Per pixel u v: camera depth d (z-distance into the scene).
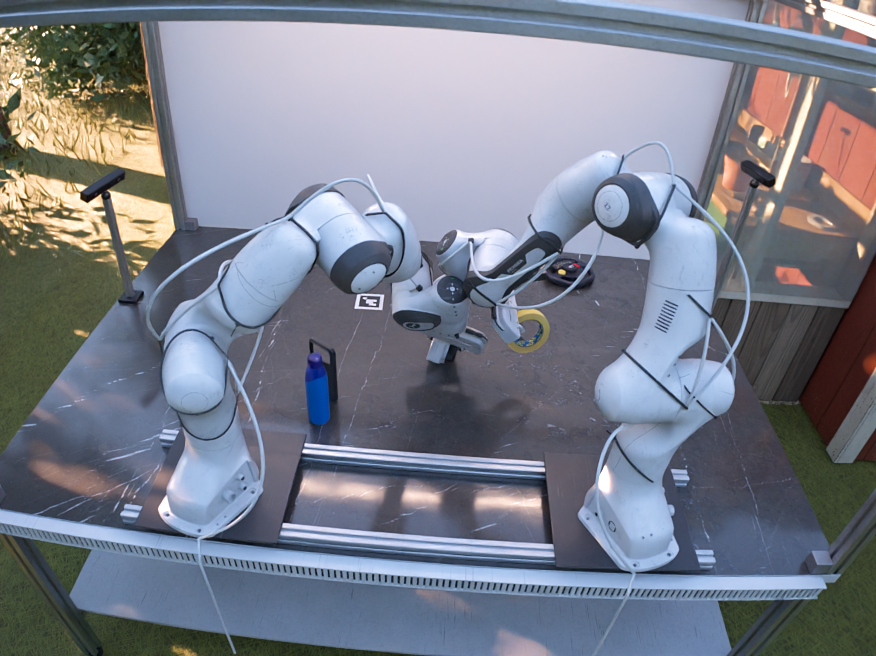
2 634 1.655
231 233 2.170
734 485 1.350
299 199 1.018
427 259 1.397
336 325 1.759
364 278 0.980
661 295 0.957
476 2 0.575
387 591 1.664
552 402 1.550
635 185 0.922
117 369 1.546
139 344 1.635
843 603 1.912
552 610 1.640
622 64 1.789
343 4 0.590
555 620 1.616
